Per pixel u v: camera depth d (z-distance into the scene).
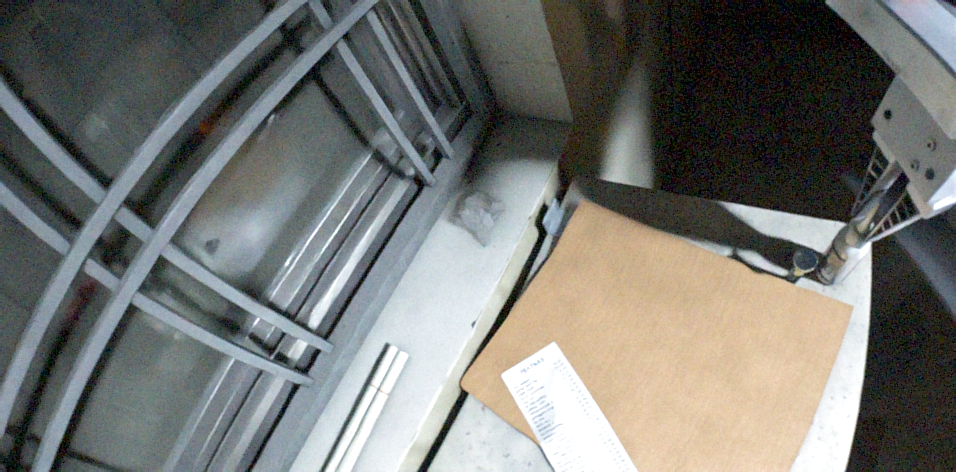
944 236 0.351
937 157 0.135
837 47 1.416
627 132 0.692
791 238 0.316
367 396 0.296
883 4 0.104
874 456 0.528
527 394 0.299
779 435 0.210
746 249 0.327
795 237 0.315
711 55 1.618
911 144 0.155
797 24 1.501
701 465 0.219
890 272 0.520
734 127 1.338
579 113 0.475
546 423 0.278
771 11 1.699
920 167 0.148
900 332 0.683
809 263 0.252
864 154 1.071
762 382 0.243
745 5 1.785
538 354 0.321
